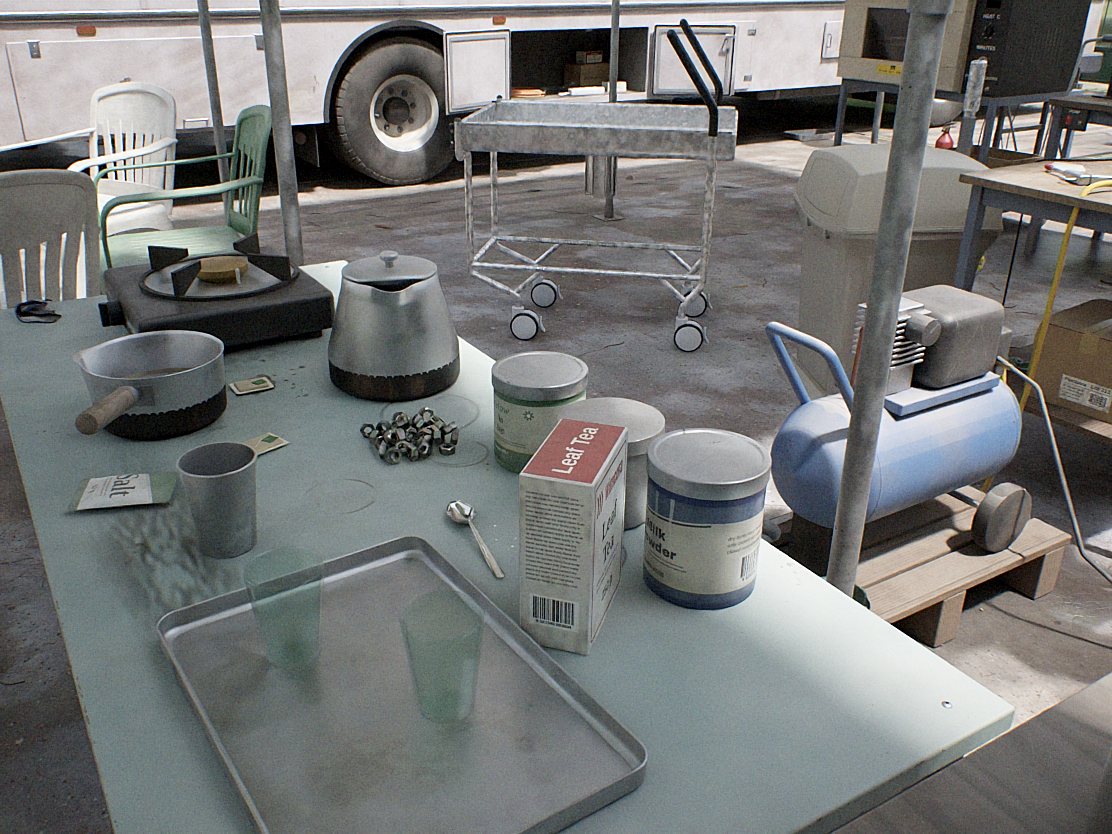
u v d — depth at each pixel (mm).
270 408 1263
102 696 769
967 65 4725
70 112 4949
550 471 770
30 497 1051
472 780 689
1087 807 559
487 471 1112
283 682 781
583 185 6168
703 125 3705
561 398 1065
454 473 1107
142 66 5042
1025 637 2059
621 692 778
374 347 1252
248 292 1437
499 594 897
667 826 657
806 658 817
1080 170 2477
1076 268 4561
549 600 806
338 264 1860
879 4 5014
